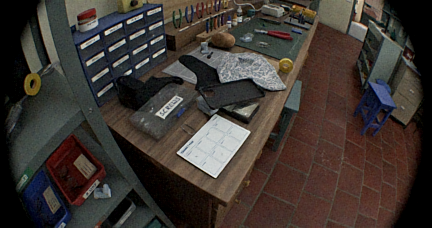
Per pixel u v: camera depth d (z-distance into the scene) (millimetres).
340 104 1784
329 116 1650
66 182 414
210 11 889
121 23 449
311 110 1697
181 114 505
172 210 933
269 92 577
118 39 471
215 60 687
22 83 261
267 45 785
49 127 228
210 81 592
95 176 424
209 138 450
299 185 1188
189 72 630
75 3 382
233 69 601
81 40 367
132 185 468
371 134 1496
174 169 396
